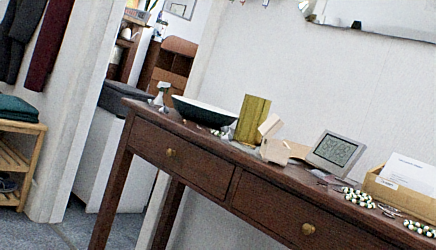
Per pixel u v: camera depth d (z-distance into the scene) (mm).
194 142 1157
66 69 2313
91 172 2619
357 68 1230
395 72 1158
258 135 1196
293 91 1359
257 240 1363
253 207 999
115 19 2252
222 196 1064
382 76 1179
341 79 1258
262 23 1481
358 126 1203
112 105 2712
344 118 1233
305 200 919
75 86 2212
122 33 5667
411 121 1112
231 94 1525
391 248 788
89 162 2649
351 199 861
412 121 1110
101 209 1380
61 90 2315
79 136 2282
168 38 3548
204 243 1504
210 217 1504
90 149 2663
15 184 2365
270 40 1448
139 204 2850
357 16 1236
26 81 2352
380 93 1176
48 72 2392
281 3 1441
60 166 2270
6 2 2997
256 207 994
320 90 1297
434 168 961
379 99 1175
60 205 2331
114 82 2916
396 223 798
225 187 1062
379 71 1187
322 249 874
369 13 1214
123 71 5812
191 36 6852
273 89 1410
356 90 1222
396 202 948
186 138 1179
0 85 2851
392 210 915
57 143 2238
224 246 1445
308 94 1322
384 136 1151
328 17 1298
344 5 1269
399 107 1137
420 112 1101
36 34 2614
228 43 1571
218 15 1601
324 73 1297
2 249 1918
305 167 1126
